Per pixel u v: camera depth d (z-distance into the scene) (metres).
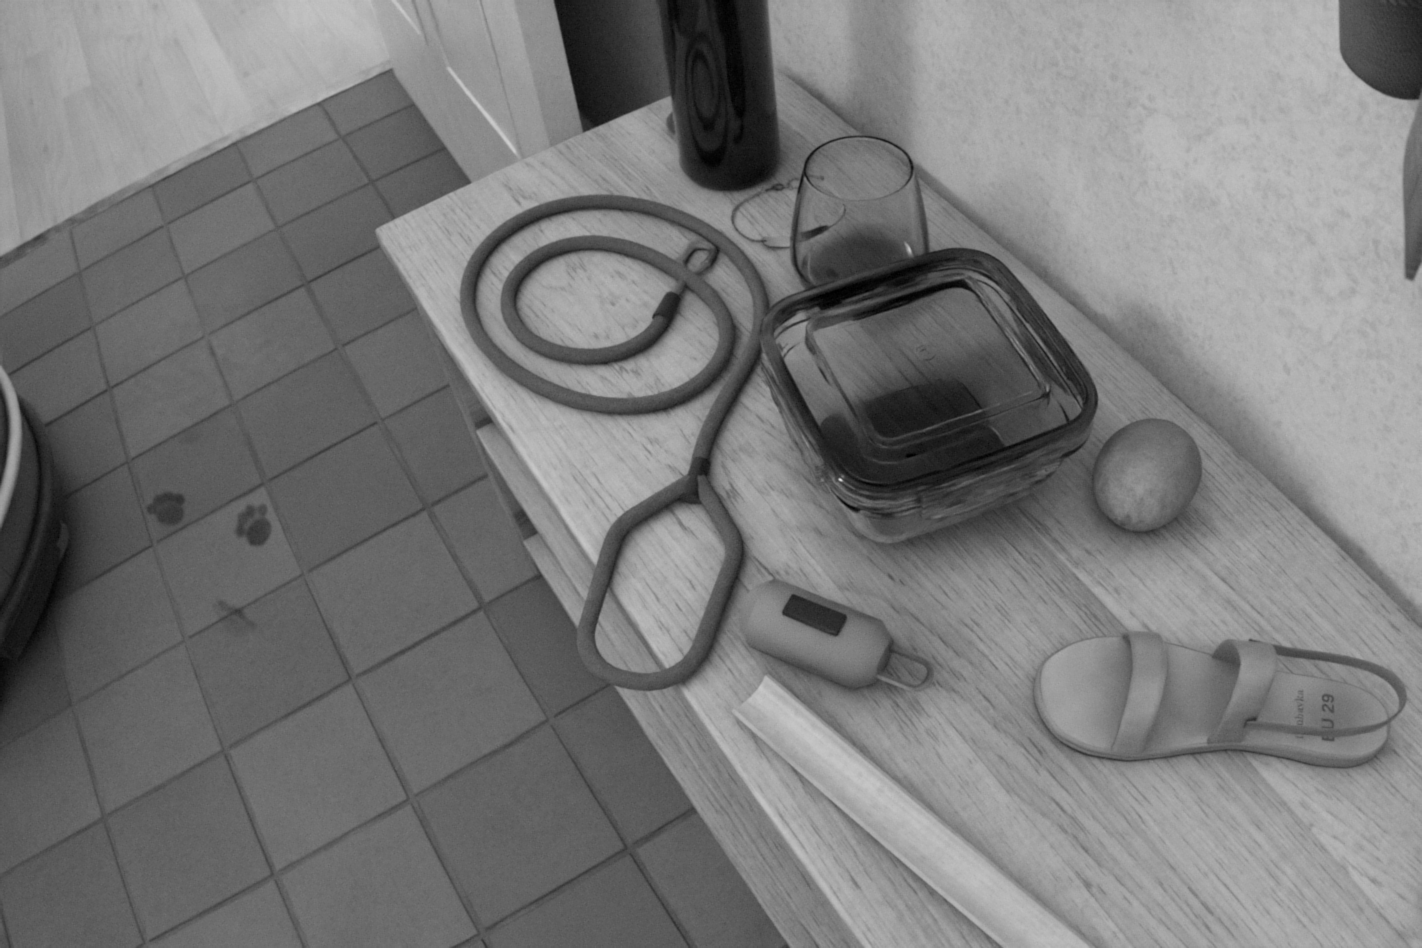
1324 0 0.441
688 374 0.705
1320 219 0.516
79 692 1.124
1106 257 0.691
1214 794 0.518
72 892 0.987
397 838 1.007
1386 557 0.587
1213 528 0.606
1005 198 0.755
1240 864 0.496
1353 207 0.492
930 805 0.531
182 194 1.638
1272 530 0.602
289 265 1.499
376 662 1.120
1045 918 0.485
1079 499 0.626
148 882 0.991
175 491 1.278
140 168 1.702
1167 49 0.548
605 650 1.028
